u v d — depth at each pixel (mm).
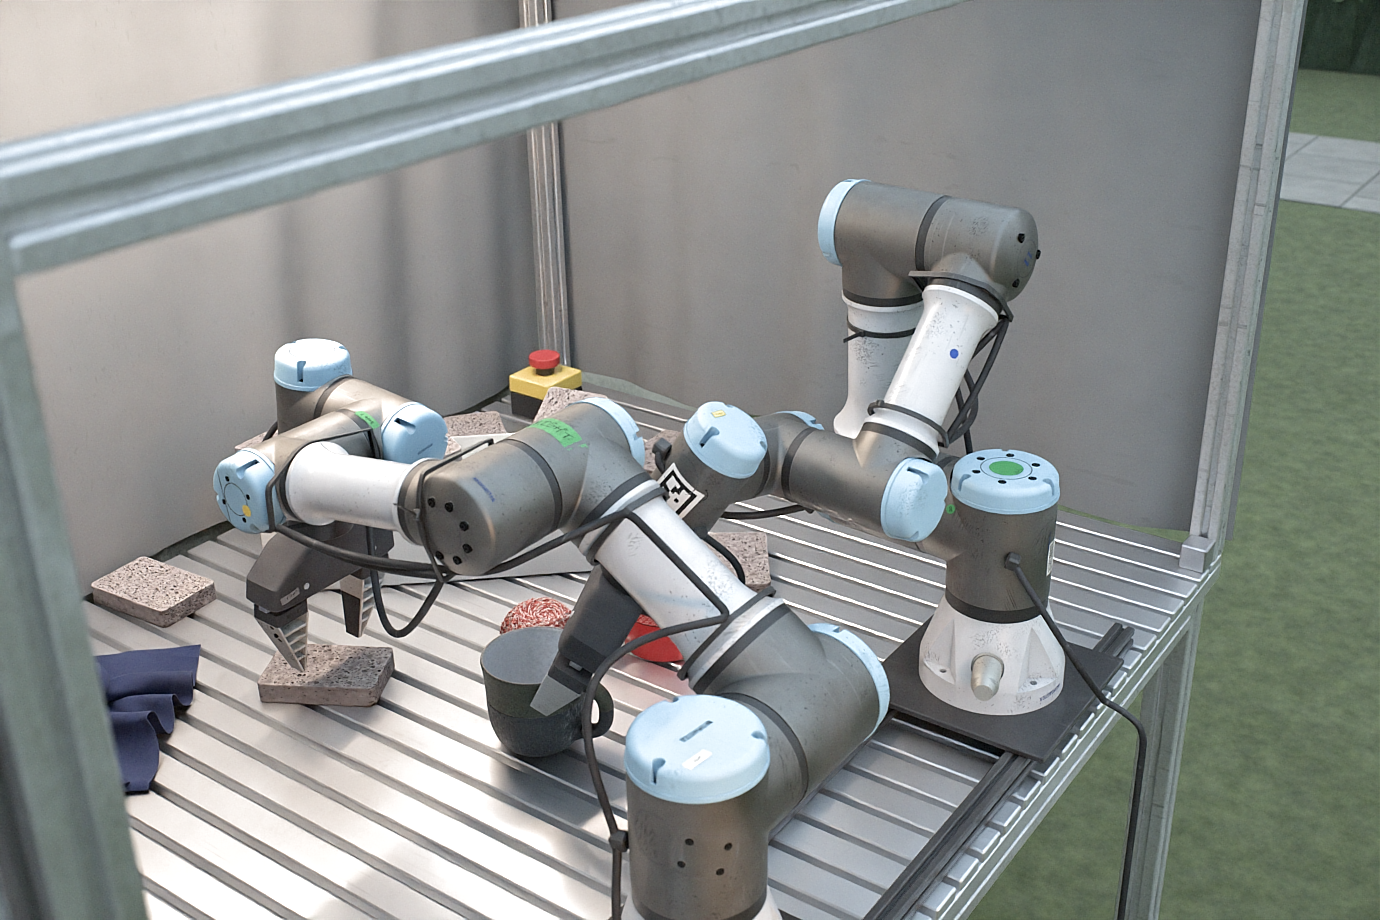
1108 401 1628
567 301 2068
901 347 1264
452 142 517
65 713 445
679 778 895
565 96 560
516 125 541
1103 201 1560
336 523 1303
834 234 1239
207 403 1650
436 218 1875
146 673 1365
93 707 448
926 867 1126
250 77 1580
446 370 1950
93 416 1519
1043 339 1665
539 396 1930
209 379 1644
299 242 1706
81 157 403
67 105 1425
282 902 1133
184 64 1526
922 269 1199
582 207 1991
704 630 1027
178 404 1618
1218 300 1529
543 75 557
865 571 1576
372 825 1213
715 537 1608
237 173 453
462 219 1905
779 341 1895
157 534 1635
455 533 993
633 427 1099
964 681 1292
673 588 1037
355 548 1342
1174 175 1507
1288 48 1361
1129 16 1482
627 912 980
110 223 415
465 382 1976
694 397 1975
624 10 611
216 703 1374
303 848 1189
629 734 932
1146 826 1732
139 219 422
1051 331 1654
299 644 1339
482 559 997
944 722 1284
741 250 1864
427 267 1888
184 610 1511
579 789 1252
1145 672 1496
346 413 1188
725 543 1595
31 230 401
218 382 1653
